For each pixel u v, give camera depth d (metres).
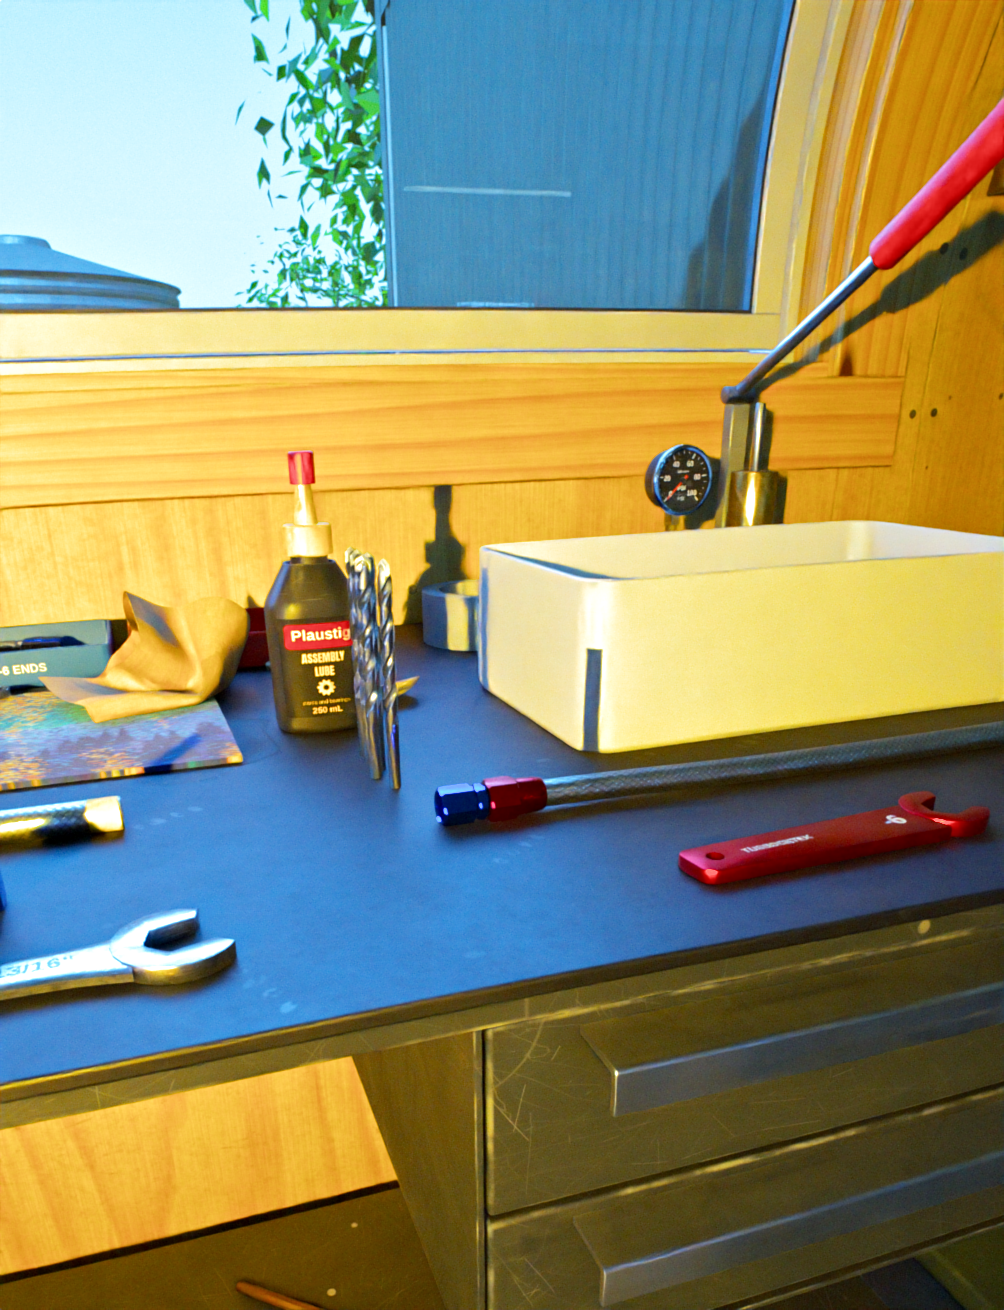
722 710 0.570
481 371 0.896
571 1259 0.470
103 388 0.810
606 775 0.484
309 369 0.852
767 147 0.940
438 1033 0.383
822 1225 0.464
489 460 0.915
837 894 0.390
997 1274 1.271
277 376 0.847
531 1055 0.409
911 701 0.610
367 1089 0.700
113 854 0.448
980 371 1.053
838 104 0.923
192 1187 1.180
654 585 0.524
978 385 1.059
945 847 0.428
